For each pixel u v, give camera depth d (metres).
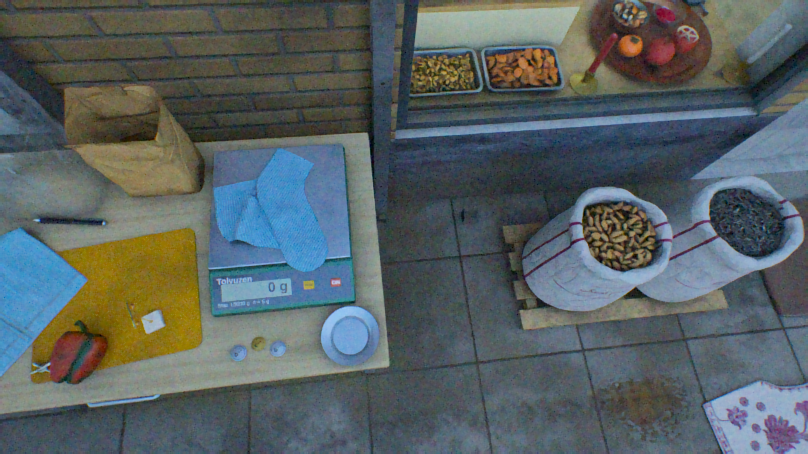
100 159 0.813
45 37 0.903
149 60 0.987
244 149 1.017
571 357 1.681
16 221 0.925
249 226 0.854
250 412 1.546
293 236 0.876
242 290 0.864
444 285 1.750
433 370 1.633
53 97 1.031
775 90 1.451
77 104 0.802
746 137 1.670
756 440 1.608
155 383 0.832
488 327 1.702
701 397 1.660
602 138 1.549
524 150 1.566
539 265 1.557
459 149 1.507
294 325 0.884
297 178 0.925
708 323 1.762
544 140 1.516
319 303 0.876
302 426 1.541
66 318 0.861
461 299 1.734
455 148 1.497
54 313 0.859
